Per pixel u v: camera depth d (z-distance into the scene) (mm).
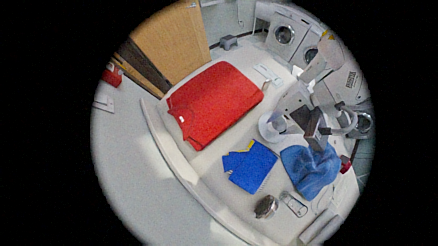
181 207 166
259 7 888
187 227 129
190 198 218
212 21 961
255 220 280
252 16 1156
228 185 307
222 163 320
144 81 1440
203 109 320
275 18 850
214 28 1113
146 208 95
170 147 276
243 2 788
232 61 393
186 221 142
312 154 303
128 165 117
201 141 299
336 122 1279
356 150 1081
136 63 618
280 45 1262
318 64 322
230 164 308
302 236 230
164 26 503
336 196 277
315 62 331
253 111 350
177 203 166
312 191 265
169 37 655
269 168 286
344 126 1157
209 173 314
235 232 197
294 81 378
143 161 163
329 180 237
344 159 278
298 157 311
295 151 313
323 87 112
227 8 824
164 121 345
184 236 105
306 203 285
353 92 68
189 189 221
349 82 68
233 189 304
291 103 168
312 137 106
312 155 293
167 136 304
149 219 84
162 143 247
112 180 70
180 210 156
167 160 233
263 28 1547
